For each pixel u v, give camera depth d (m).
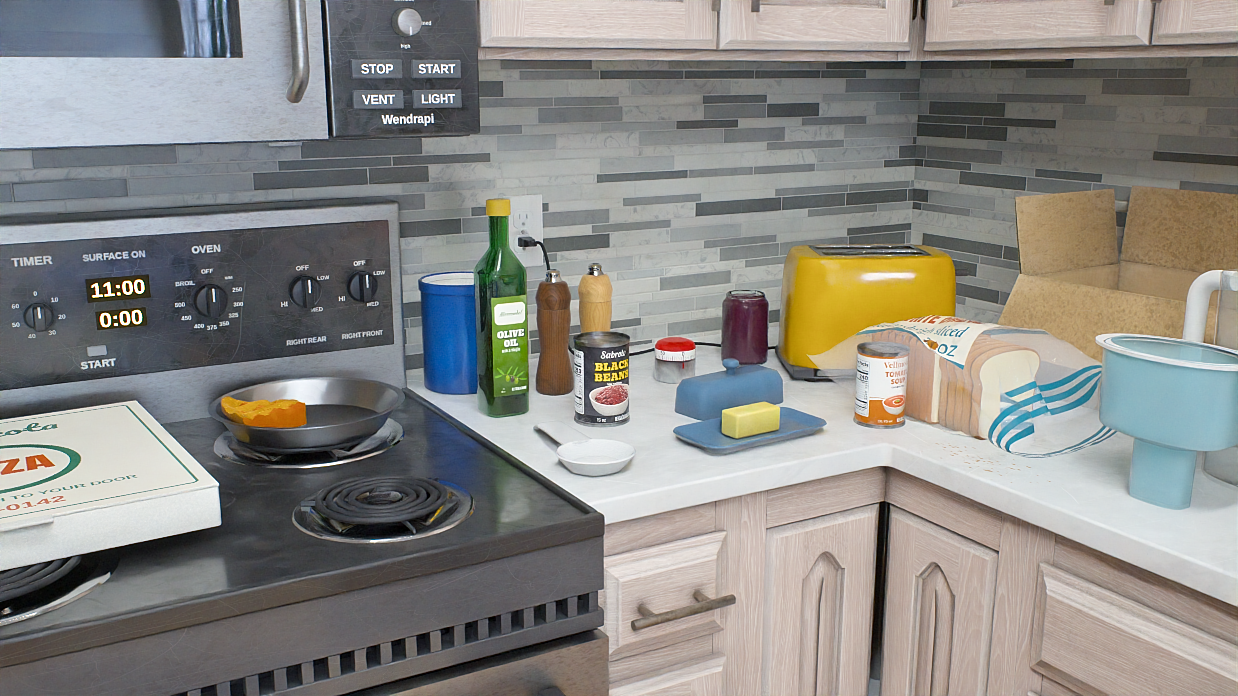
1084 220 1.759
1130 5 1.425
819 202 2.134
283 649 1.064
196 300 1.516
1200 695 1.127
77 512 1.072
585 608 1.233
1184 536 1.168
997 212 2.069
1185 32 1.367
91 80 1.152
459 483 1.312
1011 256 2.053
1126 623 1.197
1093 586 1.238
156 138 1.192
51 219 1.438
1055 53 1.553
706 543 1.376
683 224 1.998
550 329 1.665
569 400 1.662
